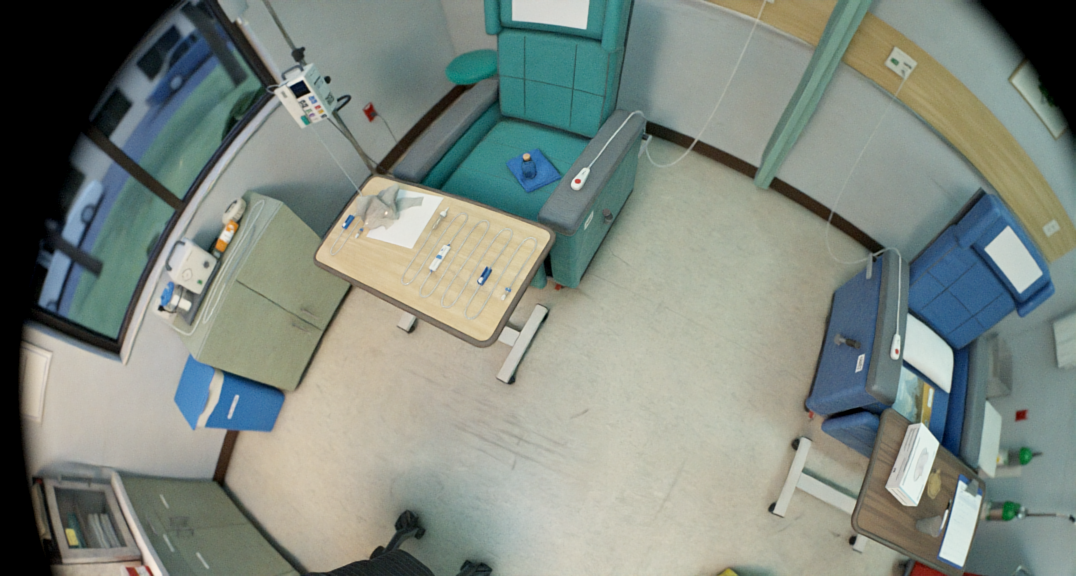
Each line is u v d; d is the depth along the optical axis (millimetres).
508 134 1393
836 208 1731
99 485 610
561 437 1640
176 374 1114
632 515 1568
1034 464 924
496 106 1356
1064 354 763
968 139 735
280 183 1306
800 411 1637
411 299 968
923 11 397
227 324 1065
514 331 1636
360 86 1376
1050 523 656
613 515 1570
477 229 1006
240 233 1066
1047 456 828
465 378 1700
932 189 1140
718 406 1652
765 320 1730
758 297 1755
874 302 1142
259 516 1569
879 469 845
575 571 1523
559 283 1644
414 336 1748
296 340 1515
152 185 648
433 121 2069
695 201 1874
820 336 1710
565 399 1673
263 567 1242
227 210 1027
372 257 1001
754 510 1554
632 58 1489
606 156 1163
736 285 1769
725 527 1544
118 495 698
